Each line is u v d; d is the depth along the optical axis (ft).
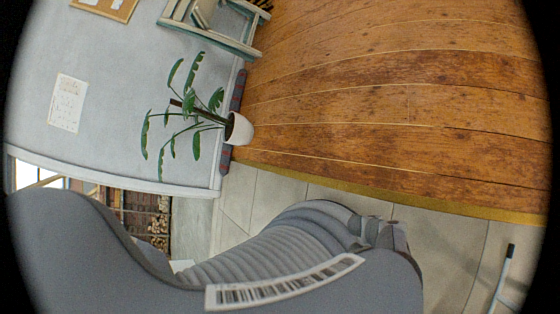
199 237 5.391
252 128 3.573
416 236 1.213
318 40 2.637
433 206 1.128
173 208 10.150
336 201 2.029
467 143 0.889
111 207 6.915
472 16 0.632
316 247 1.225
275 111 3.199
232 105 4.120
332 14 2.458
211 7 3.015
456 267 0.760
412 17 1.375
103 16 1.485
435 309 0.784
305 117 2.627
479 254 0.574
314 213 1.616
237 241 3.508
